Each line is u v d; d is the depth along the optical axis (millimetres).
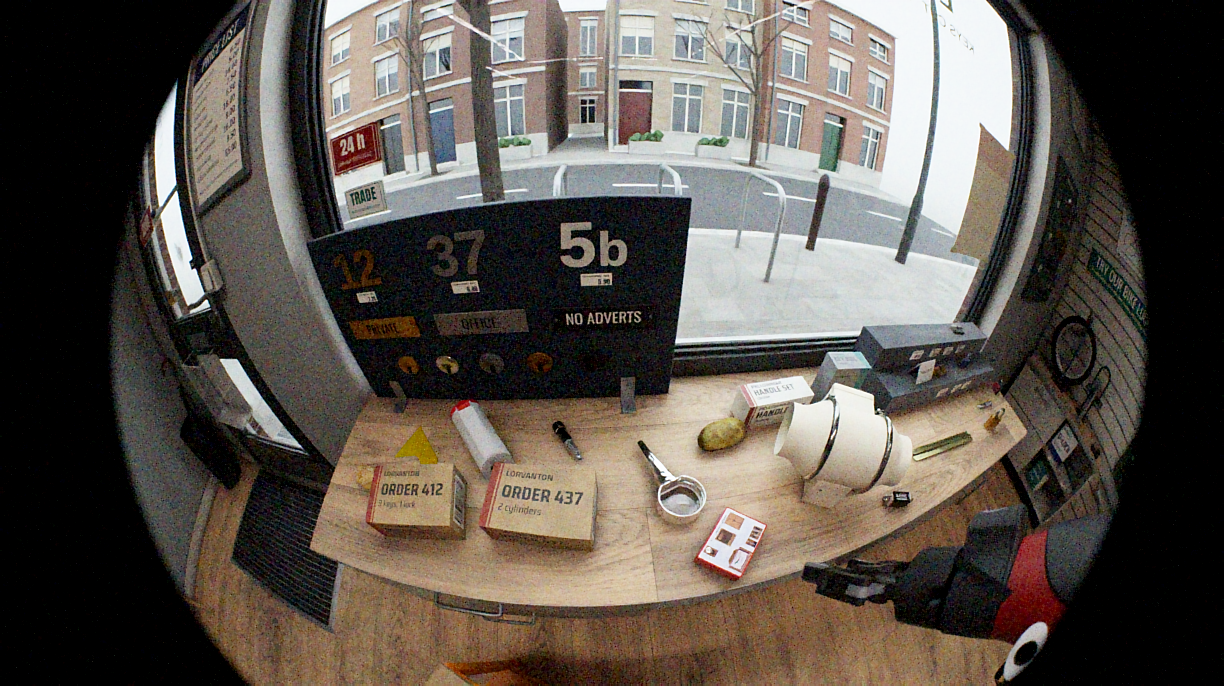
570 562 436
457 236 465
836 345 788
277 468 957
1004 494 824
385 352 592
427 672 507
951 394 683
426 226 448
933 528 862
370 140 395
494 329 580
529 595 383
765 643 674
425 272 497
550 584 402
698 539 470
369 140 394
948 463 511
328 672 305
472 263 497
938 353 700
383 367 616
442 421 643
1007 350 835
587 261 518
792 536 458
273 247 367
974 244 611
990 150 411
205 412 660
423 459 559
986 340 752
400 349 591
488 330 580
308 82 261
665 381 705
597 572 424
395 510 401
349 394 621
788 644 654
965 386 677
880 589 156
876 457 403
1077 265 489
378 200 470
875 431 422
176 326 359
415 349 595
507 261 506
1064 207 330
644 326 605
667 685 586
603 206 468
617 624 771
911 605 121
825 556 416
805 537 452
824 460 431
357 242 439
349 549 367
